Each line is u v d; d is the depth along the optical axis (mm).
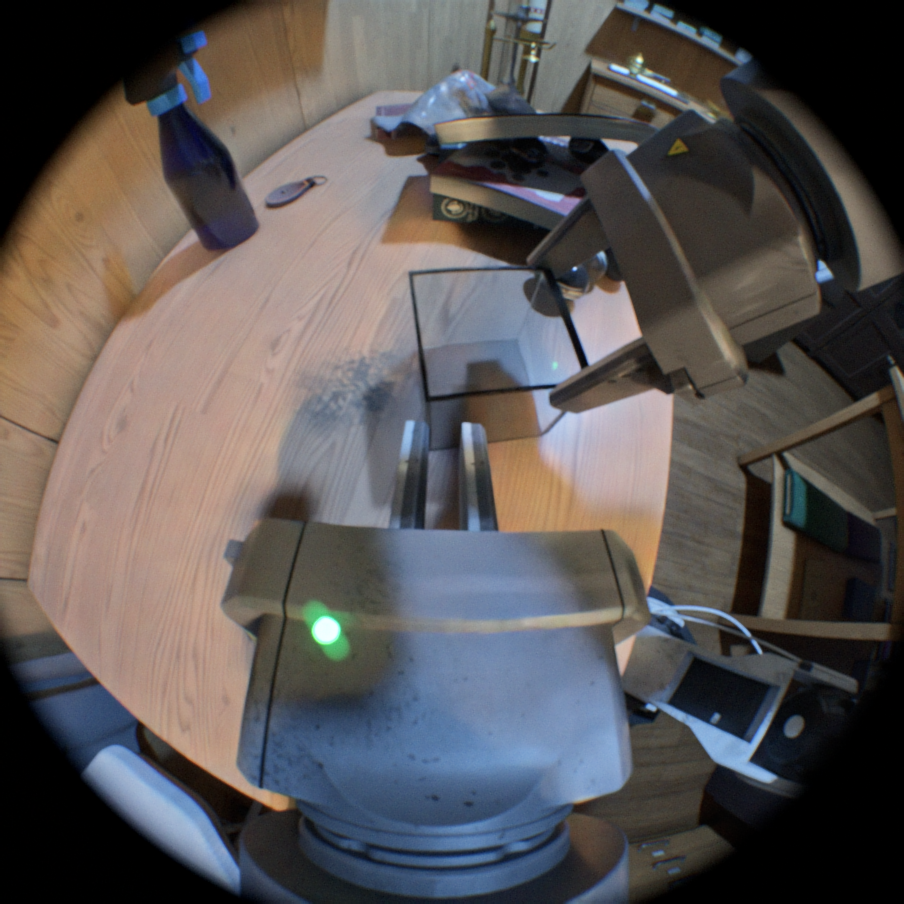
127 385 214
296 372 223
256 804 414
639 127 164
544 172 239
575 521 203
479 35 627
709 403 1227
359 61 344
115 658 144
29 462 157
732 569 1012
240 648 166
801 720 157
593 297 259
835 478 1177
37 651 136
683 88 730
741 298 67
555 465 213
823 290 695
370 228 272
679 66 622
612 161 94
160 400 211
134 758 108
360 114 383
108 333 234
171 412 209
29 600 144
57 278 140
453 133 185
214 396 215
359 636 60
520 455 214
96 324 213
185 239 273
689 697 312
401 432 214
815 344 1314
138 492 188
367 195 291
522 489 207
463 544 75
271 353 227
